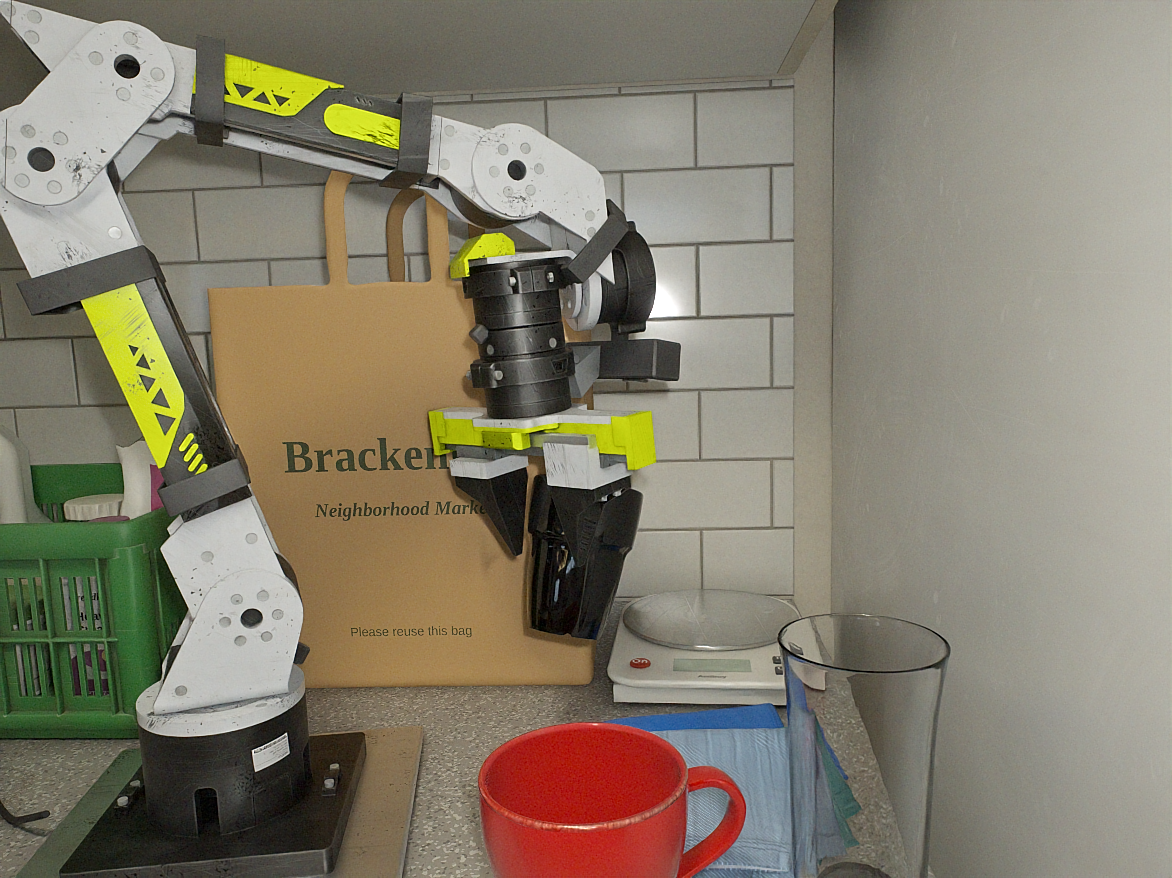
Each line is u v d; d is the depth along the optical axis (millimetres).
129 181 955
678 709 704
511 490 621
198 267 963
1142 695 336
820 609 980
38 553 656
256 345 728
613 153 920
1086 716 381
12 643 675
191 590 500
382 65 811
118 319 466
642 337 945
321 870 489
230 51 756
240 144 531
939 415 565
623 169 922
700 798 533
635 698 708
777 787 543
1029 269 427
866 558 767
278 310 723
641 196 925
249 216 952
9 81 824
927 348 587
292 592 515
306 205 947
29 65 777
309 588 756
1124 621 348
